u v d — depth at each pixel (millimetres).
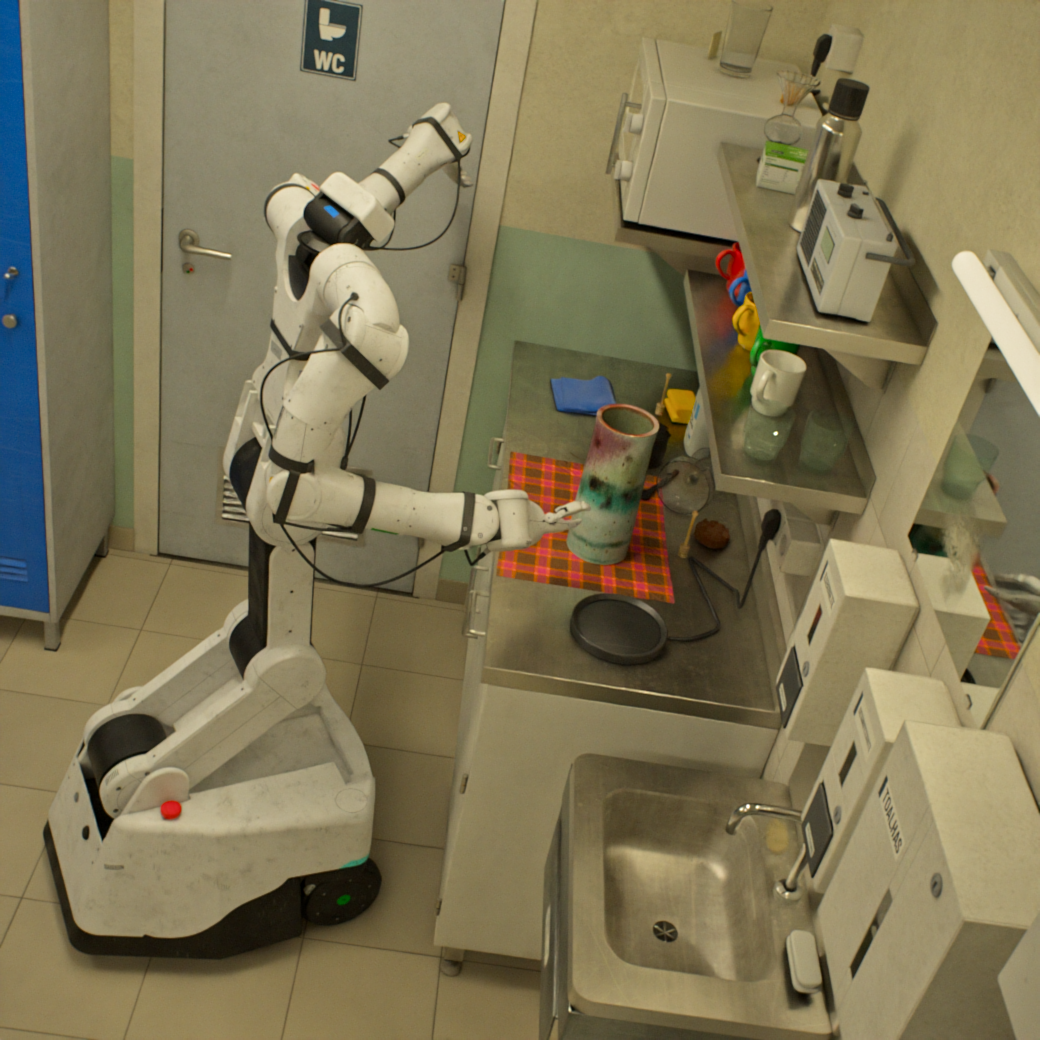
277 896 2645
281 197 2206
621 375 3236
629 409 2478
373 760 3256
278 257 2184
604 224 3142
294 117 3022
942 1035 1283
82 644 3416
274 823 2558
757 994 1813
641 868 2122
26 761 3061
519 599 2421
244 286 3274
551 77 2946
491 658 2270
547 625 2373
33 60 2489
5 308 2784
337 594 3767
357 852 2660
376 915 2875
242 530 3713
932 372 1847
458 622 3758
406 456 3547
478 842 2507
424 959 2803
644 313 3273
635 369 3276
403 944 2825
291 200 2188
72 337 3022
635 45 2898
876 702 1558
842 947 1484
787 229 2178
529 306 3275
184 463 3589
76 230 2922
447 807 3170
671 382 3252
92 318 3157
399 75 2957
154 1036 2551
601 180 3080
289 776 2661
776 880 1991
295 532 2319
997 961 1214
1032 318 1477
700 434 2918
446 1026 2680
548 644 2329
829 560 1827
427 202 3128
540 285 3241
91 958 2667
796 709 1867
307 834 2587
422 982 2756
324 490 2028
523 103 2982
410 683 3511
